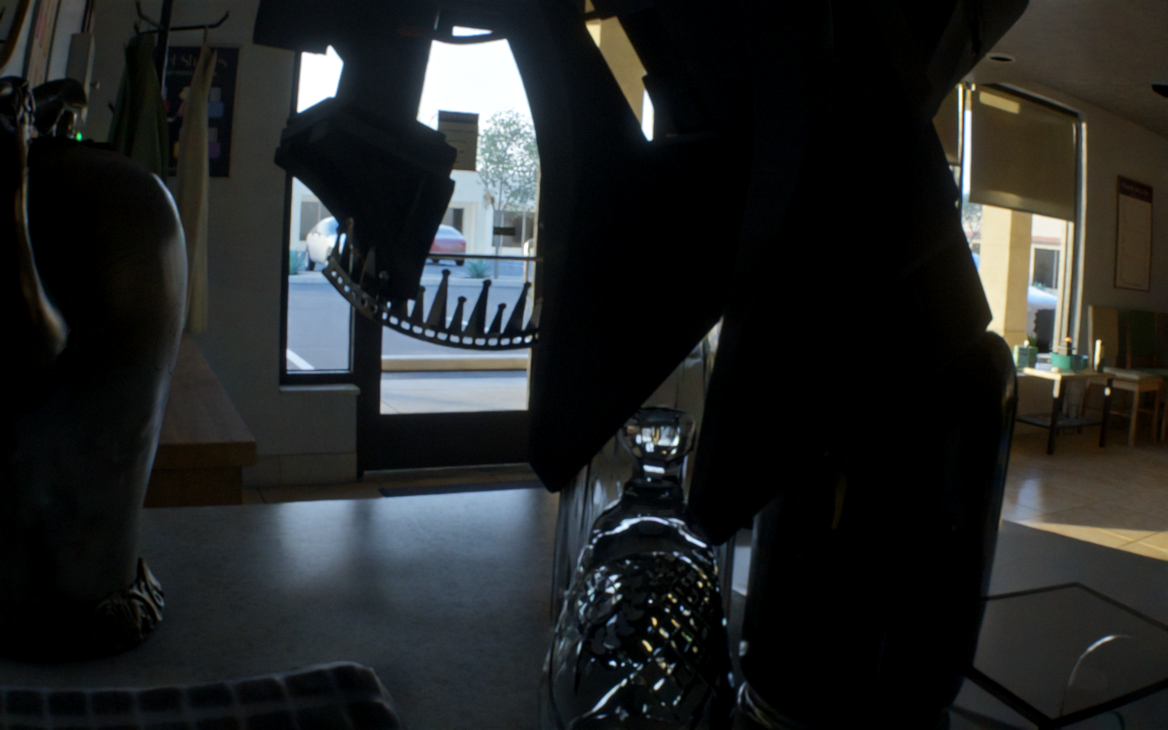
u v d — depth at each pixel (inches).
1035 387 241.86
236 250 146.91
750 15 6.91
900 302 8.13
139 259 12.92
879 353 8.05
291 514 22.32
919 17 8.54
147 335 13.35
